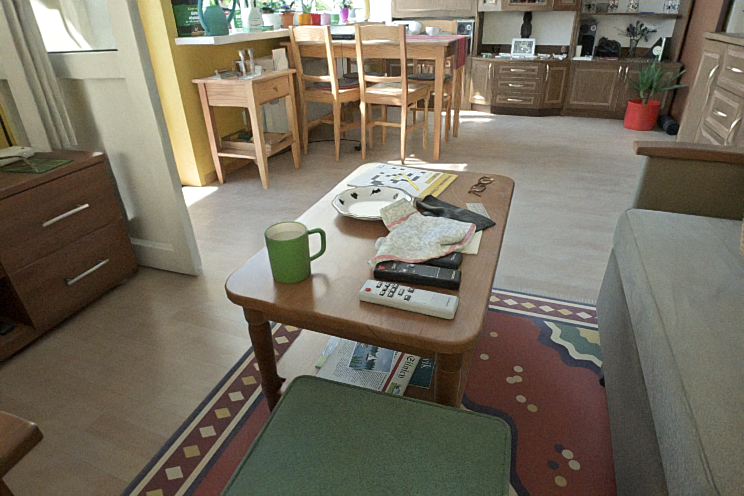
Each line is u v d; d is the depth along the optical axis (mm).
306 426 642
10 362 1288
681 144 1113
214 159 2541
